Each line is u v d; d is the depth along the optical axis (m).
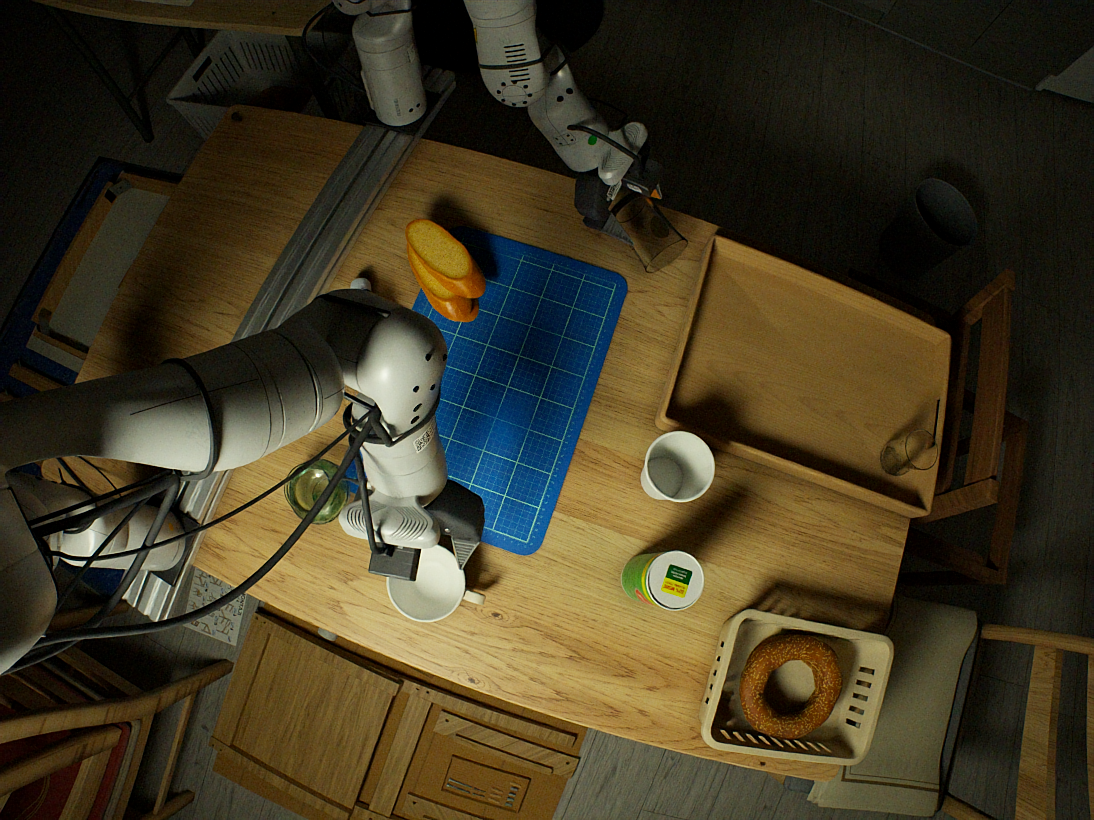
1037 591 1.497
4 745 0.933
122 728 0.965
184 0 1.083
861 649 0.765
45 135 1.937
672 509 0.832
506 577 0.808
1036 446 1.618
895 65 2.031
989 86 2.029
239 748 1.353
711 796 1.379
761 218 1.803
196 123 1.750
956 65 2.054
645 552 0.817
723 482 0.841
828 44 2.042
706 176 1.840
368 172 0.923
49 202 1.847
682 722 0.757
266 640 1.415
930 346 0.891
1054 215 1.860
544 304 0.905
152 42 2.056
